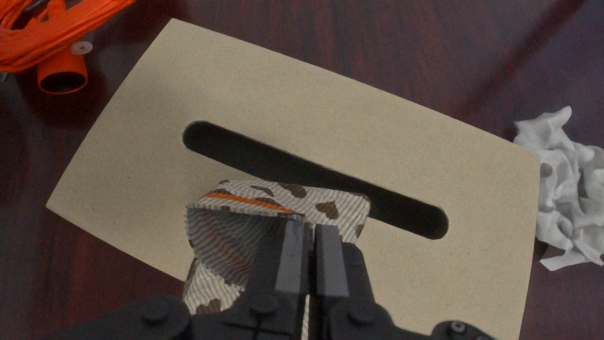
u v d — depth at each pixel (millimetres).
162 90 177
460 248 158
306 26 330
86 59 290
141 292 222
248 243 125
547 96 336
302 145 173
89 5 226
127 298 219
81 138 260
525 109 323
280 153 272
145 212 152
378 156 175
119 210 151
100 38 301
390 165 173
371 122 182
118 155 161
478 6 379
